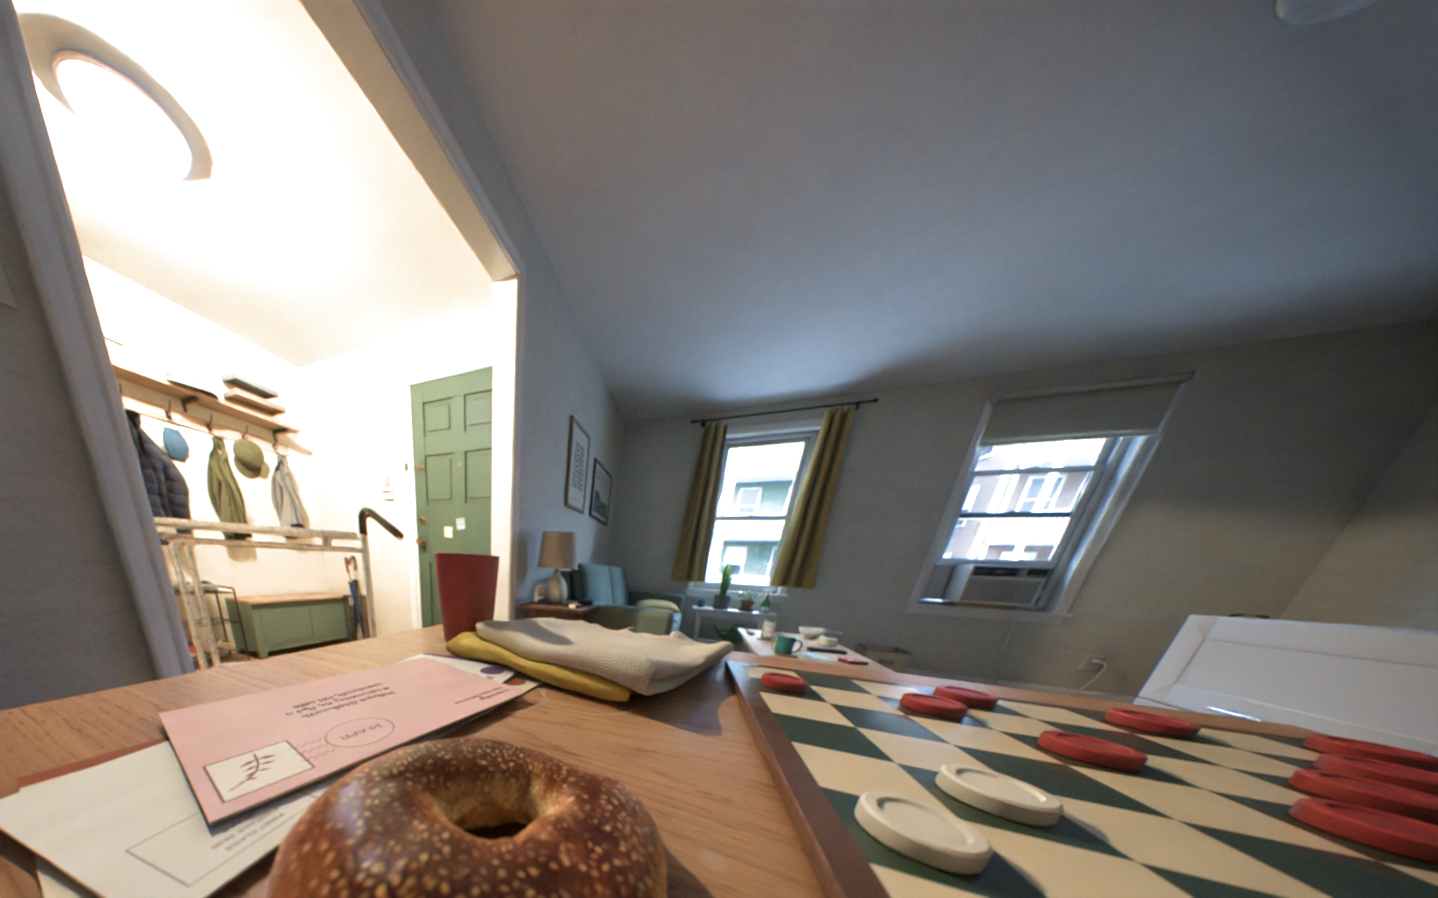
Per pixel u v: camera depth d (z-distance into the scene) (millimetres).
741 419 3090
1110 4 880
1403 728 962
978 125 1123
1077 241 1476
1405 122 1065
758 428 3046
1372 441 1916
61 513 547
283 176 1383
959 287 1732
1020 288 1719
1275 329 1892
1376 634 1021
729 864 110
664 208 1429
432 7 941
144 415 2107
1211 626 1345
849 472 2870
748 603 3162
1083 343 2073
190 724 166
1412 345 1810
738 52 993
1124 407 2209
